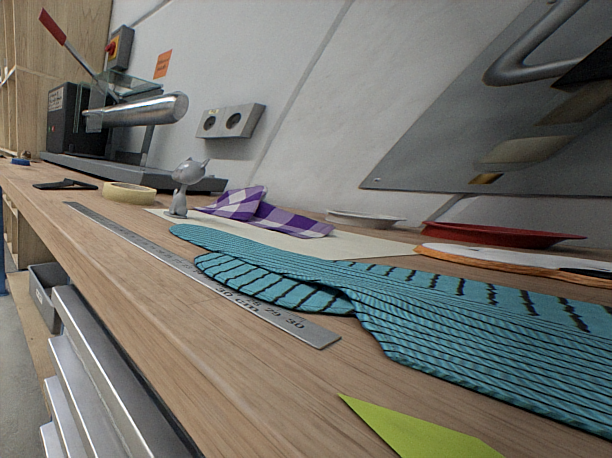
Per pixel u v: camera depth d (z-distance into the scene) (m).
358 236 0.356
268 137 0.640
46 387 0.395
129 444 0.172
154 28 0.964
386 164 0.490
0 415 0.881
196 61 0.809
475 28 0.440
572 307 0.191
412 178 0.470
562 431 0.100
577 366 0.130
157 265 0.182
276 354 0.108
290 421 0.081
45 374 0.866
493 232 0.360
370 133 0.506
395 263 0.256
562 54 0.400
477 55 0.437
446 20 0.457
